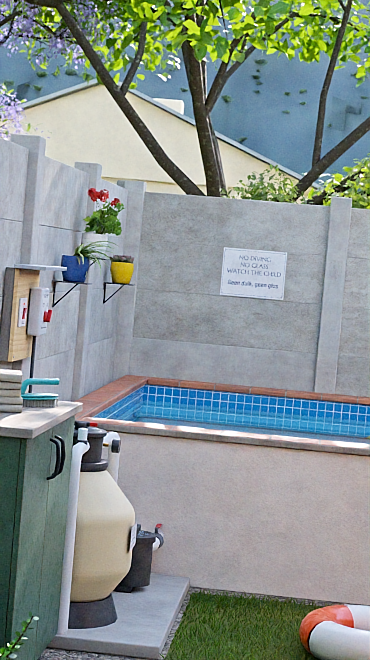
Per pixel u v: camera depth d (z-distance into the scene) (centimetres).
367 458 618.3
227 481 624.7
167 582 610.8
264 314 889.1
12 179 568.0
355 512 619.8
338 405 863.6
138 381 849.9
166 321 895.4
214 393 870.8
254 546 624.8
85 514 518.9
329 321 881.0
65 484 485.9
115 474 589.2
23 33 1673.0
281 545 623.6
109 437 572.6
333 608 547.9
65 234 692.8
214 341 892.9
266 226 886.7
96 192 708.5
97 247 716.0
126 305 893.1
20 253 594.7
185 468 626.3
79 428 525.0
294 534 622.8
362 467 618.6
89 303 754.4
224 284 890.1
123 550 529.4
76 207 714.6
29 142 593.4
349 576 621.2
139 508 629.1
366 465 618.4
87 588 523.5
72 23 1493.5
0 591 416.1
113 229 716.1
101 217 712.4
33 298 589.2
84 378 760.0
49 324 671.2
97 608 529.8
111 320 867.0
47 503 455.3
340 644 513.4
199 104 1378.1
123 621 539.7
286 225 885.4
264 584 625.1
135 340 897.7
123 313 893.5
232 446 623.9
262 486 623.3
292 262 885.9
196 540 627.2
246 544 625.1
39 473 437.2
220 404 870.7
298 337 887.6
